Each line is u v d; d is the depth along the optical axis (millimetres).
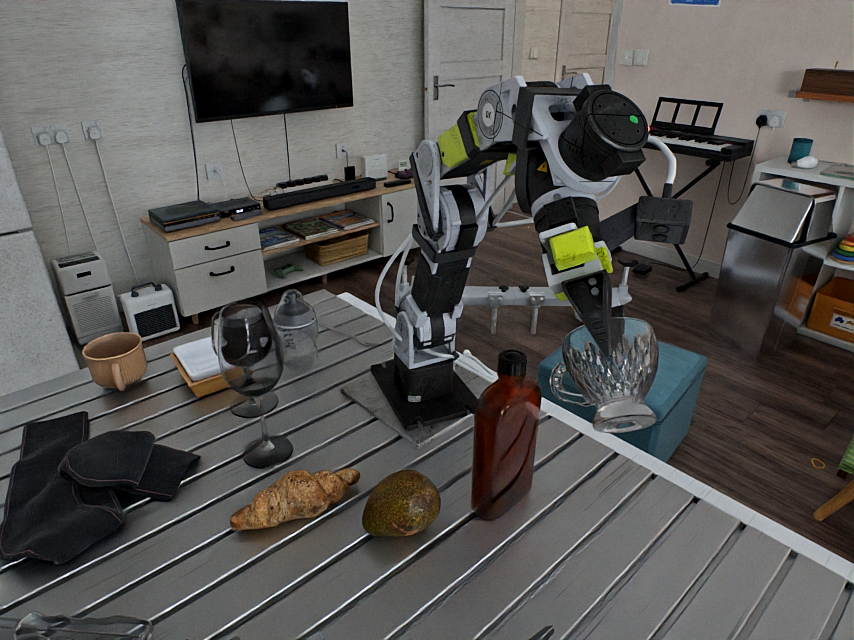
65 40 2443
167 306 2714
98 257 2630
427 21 3439
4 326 2109
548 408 890
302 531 674
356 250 3418
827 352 2603
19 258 2064
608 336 413
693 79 3142
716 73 3041
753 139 3002
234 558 634
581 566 623
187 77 2763
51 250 2699
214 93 2841
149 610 575
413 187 3437
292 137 3316
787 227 2299
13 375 2188
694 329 2810
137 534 664
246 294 2949
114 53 2582
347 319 1158
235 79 2884
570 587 600
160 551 642
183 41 2663
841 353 2594
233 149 3112
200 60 2742
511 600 586
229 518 687
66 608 576
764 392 2319
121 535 662
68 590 595
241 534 665
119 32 2565
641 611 573
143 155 2822
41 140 2487
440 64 3612
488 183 679
